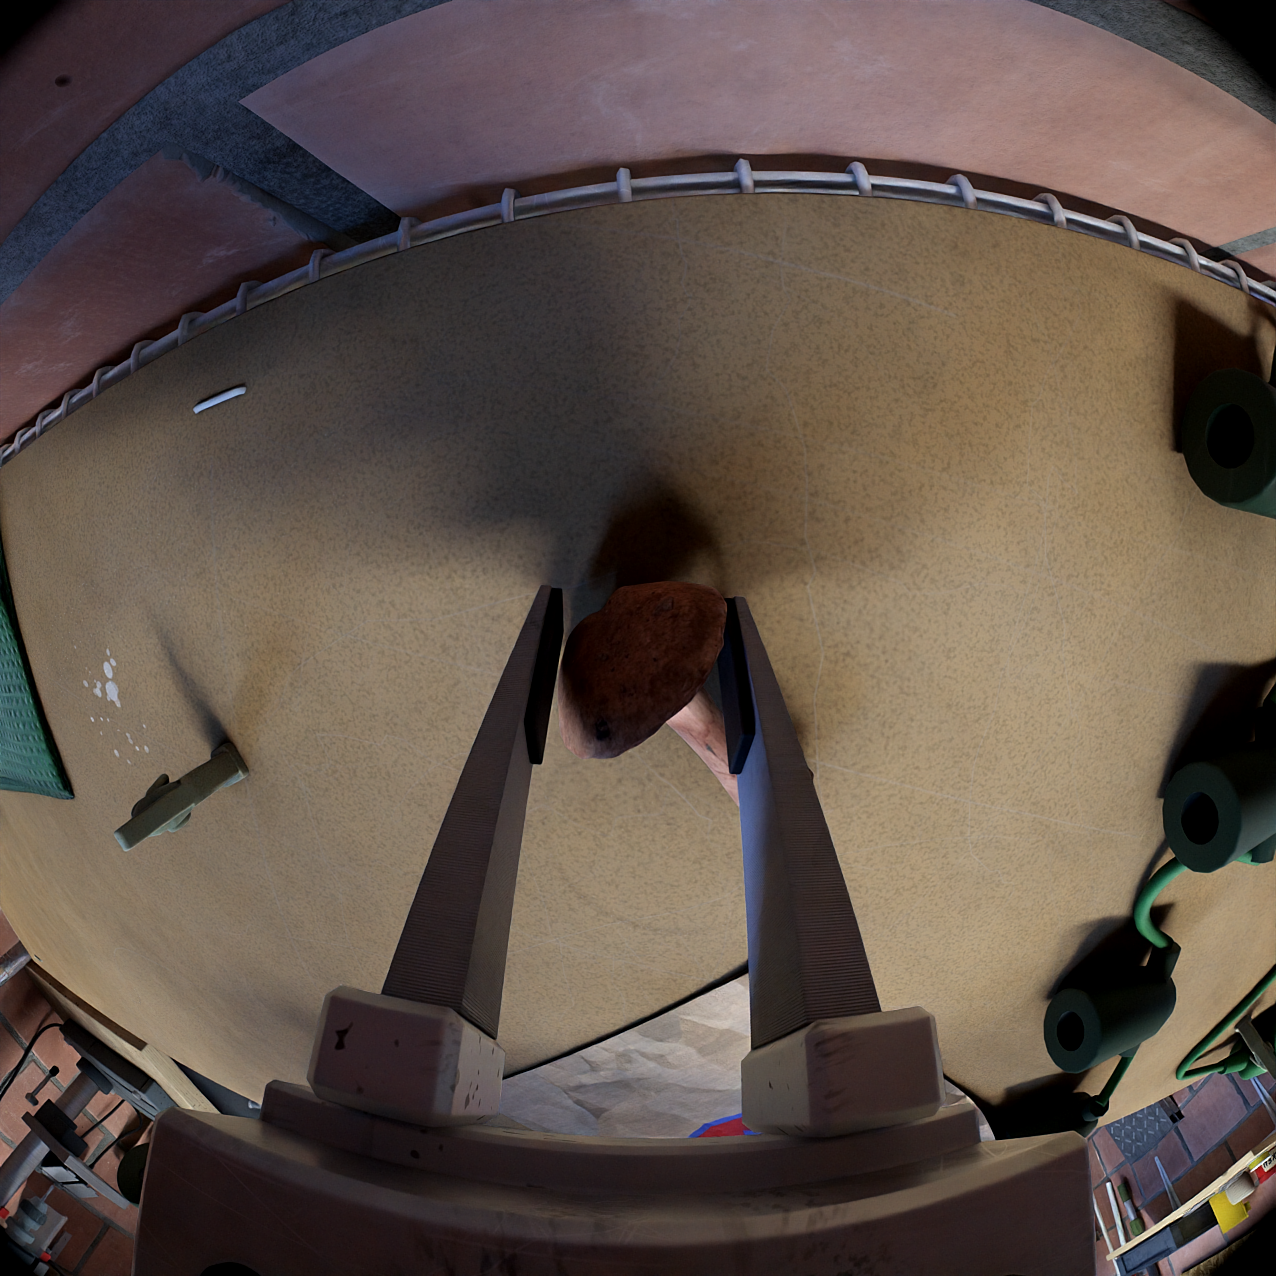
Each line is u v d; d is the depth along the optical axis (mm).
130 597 134
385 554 118
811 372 96
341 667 128
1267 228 52
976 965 131
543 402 105
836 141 91
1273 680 92
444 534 115
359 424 110
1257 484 60
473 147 91
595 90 75
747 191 90
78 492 126
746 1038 146
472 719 127
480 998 53
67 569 136
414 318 102
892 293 89
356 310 103
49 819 187
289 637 128
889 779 118
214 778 130
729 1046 149
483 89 70
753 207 87
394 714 129
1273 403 51
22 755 163
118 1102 613
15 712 157
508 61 63
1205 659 96
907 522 102
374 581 120
